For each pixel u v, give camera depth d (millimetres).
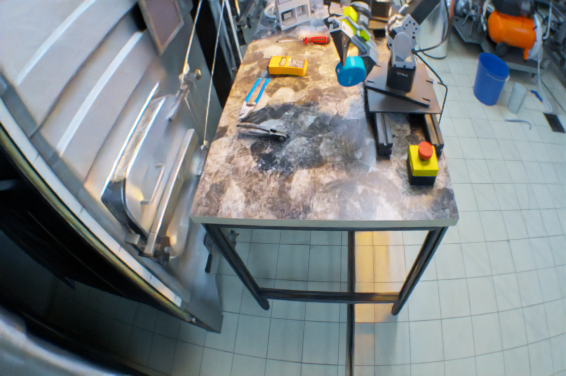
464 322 1141
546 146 1588
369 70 668
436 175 619
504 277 1202
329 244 1483
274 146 787
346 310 1285
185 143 864
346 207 651
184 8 889
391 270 1354
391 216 621
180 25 859
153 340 1297
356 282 1351
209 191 735
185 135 887
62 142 443
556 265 1142
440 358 1081
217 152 810
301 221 657
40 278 1396
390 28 658
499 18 1714
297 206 672
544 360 913
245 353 1233
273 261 1475
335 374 1134
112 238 575
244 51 1625
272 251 1507
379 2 986
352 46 1025
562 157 1510
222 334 1293
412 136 739
